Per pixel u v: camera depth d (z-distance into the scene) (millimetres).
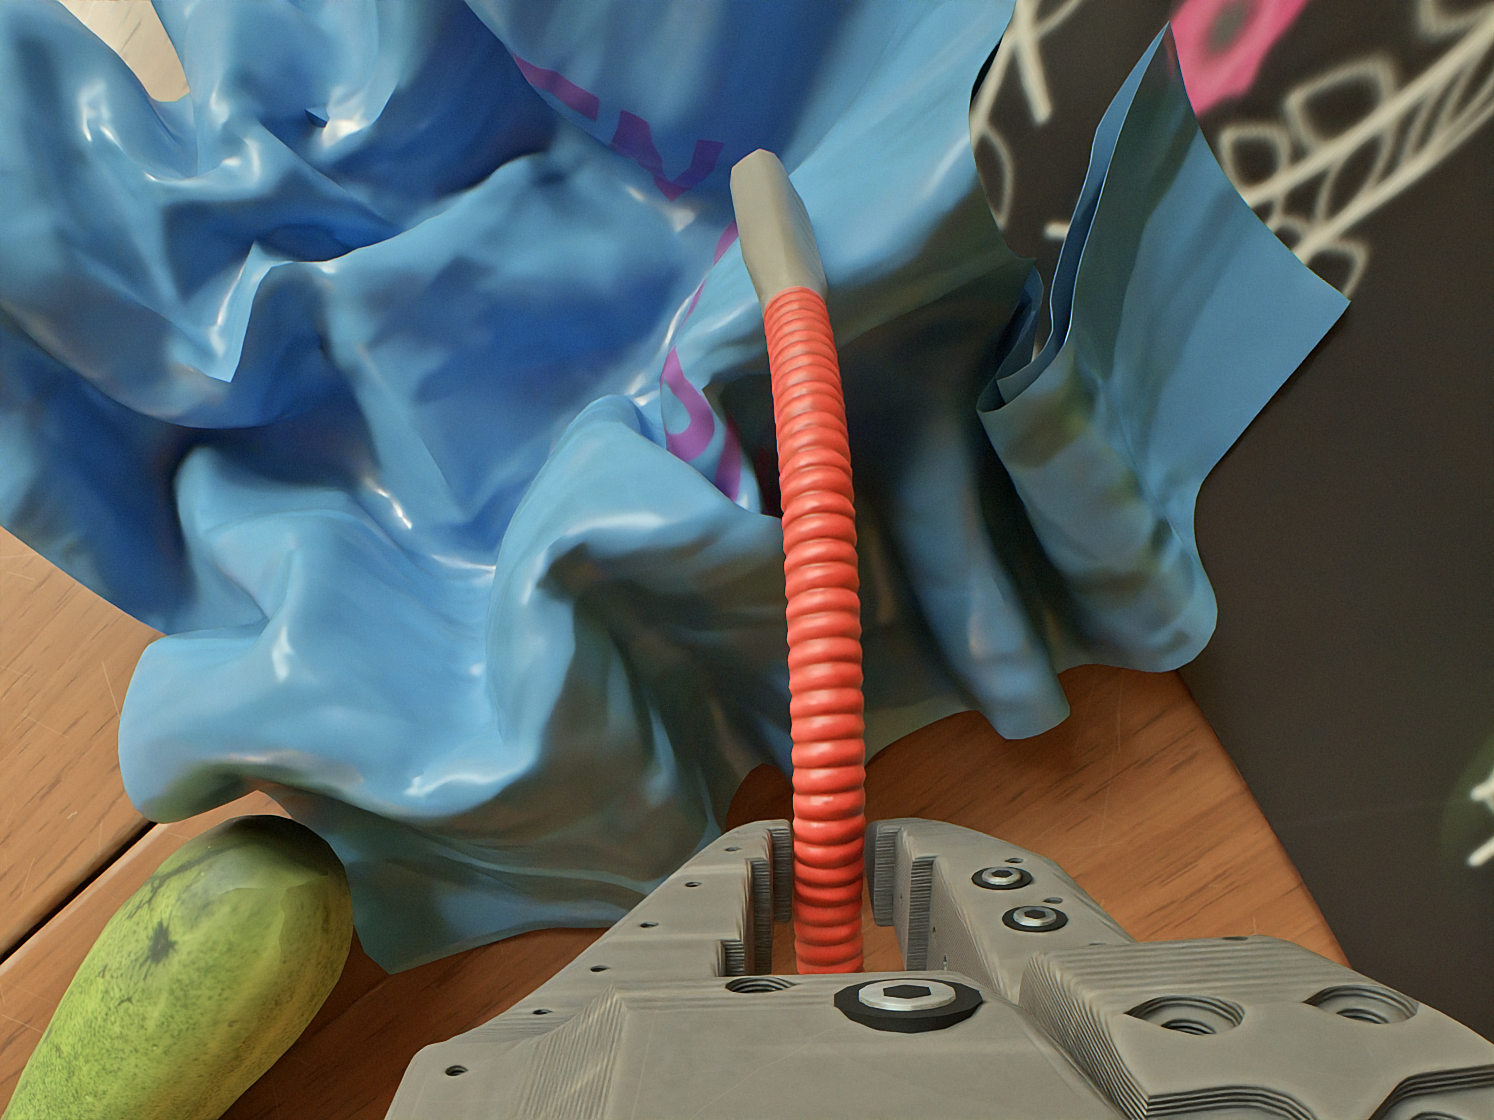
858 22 186
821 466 129
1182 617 205
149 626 269
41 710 290
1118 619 212
